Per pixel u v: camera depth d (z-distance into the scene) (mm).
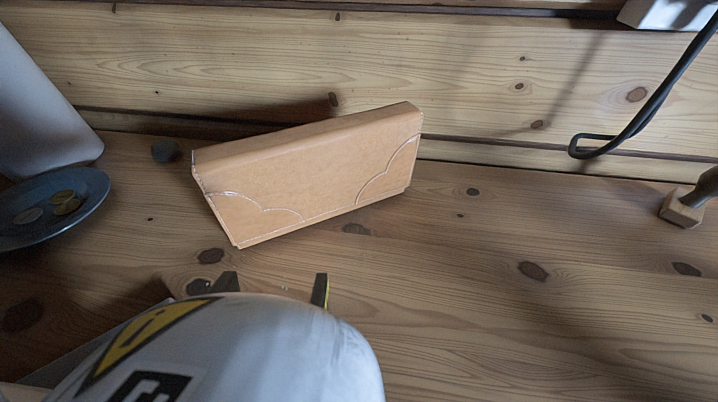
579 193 298
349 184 239
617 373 177
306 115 340
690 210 259
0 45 248
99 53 320
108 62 327
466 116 308
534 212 278
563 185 308
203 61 308
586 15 238
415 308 207
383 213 277
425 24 248
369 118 210
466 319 201
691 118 273
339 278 225
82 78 351
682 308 207
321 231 260
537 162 338
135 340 50
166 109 367
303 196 223
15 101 262
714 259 238
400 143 232
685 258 239
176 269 230
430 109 309
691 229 262
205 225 265
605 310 206
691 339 192
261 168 187
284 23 265
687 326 198
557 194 297
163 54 309
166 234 257
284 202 219
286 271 229
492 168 330
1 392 99
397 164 248
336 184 232
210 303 59
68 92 372
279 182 202
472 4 235
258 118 355
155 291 216
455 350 186
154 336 50
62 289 217
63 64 339
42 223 261
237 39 284
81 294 214
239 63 303
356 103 317
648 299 212
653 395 168
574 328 197
